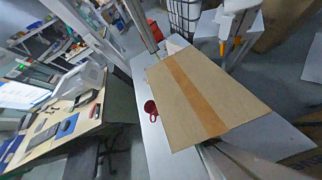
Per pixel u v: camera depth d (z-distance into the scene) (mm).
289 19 804
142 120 472
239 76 1100
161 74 330
